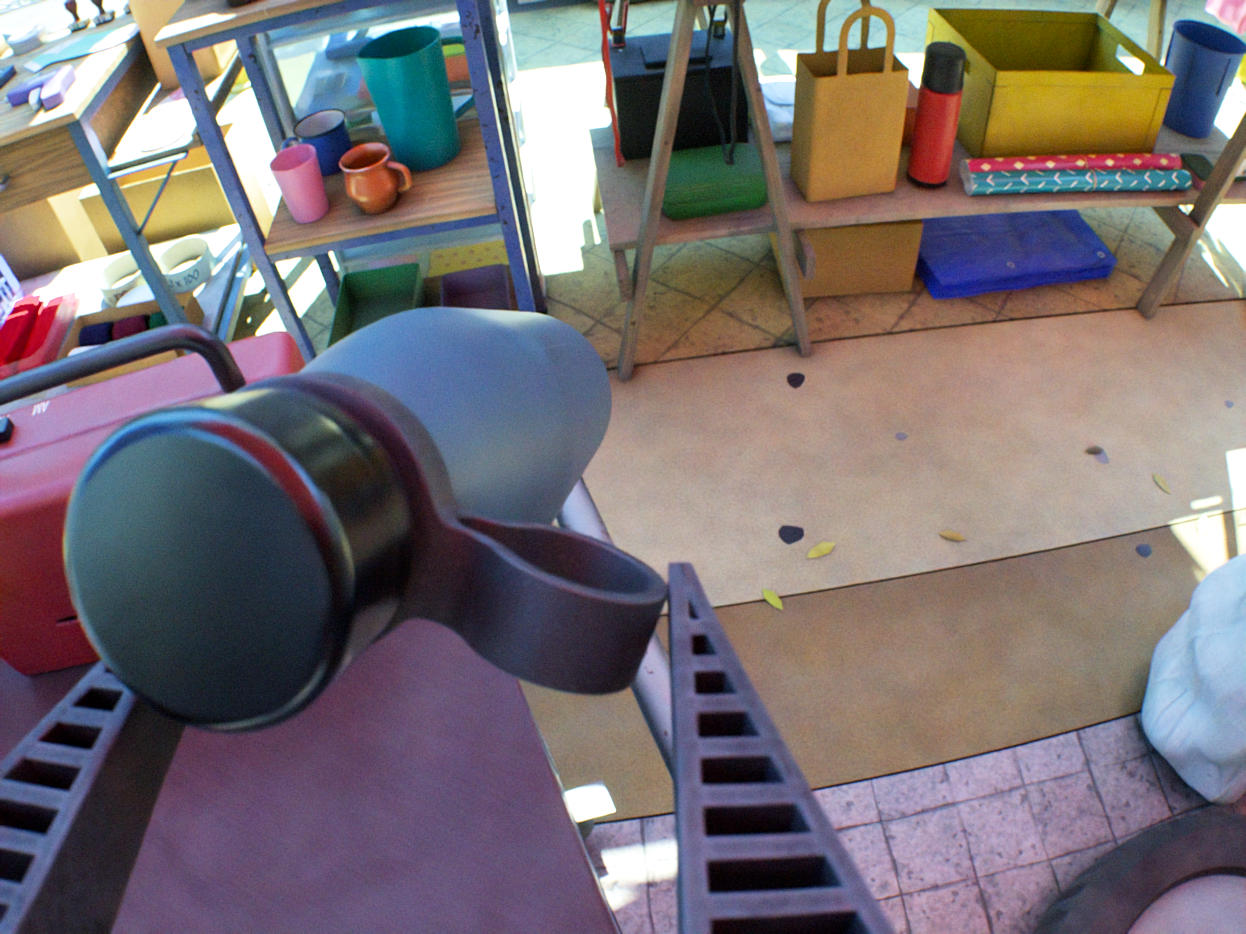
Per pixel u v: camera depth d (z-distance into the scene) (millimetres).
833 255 1597
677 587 142
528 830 361
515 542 150
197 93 988
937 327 1615
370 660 418
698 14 1558
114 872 106
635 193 1487
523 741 387
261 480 99
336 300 1601
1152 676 1052
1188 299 1628
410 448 134
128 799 113
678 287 1728
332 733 394
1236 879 820
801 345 1557
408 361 166
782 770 109
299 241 1199
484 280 1552
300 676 103
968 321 1616
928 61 1271
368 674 413
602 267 1785
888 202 1429
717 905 92
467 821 365
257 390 124
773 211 1328
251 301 1824
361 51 1150
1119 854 858
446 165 1283
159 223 1753
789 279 1431
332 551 101
